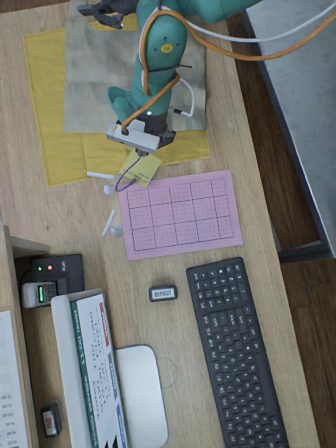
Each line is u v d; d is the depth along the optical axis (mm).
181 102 997
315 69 1084
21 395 649
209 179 980
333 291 1695
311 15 1105
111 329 938
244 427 892
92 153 992
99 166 988
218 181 979
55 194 980
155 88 710
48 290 860
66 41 1023
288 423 909
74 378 521
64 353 525
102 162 989
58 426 853
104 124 991
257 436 884
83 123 987
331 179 1045
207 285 926
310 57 1089
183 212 970
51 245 964
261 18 1104
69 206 976
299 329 1675
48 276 935
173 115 990
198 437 906
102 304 778
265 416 891
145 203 973
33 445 646
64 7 1044
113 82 1009
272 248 961
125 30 1034
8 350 657
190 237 962
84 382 537
